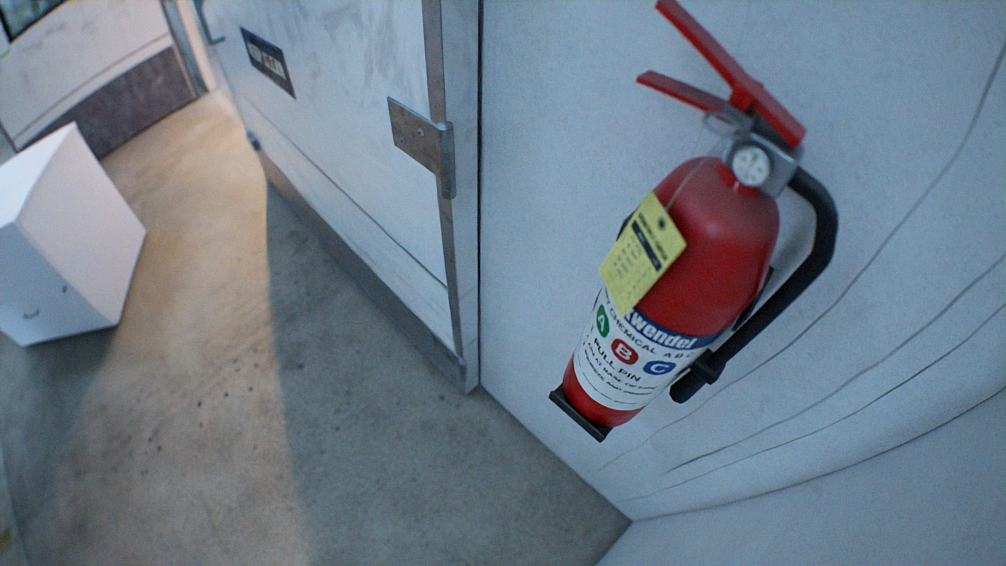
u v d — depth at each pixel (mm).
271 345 1409
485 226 714
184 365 1335
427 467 1203
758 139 215
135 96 2064
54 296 1108
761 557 406
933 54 133
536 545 1075
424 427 1275
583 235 538
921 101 159
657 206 272
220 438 1196
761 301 376
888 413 296
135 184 1938
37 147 1020
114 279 1403
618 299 334
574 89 401
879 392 298
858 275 271
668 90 247
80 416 1147
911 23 135
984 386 185
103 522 932
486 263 797
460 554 1056
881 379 291
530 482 1185
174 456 1135
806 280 247
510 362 1028
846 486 348
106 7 1479
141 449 1126
